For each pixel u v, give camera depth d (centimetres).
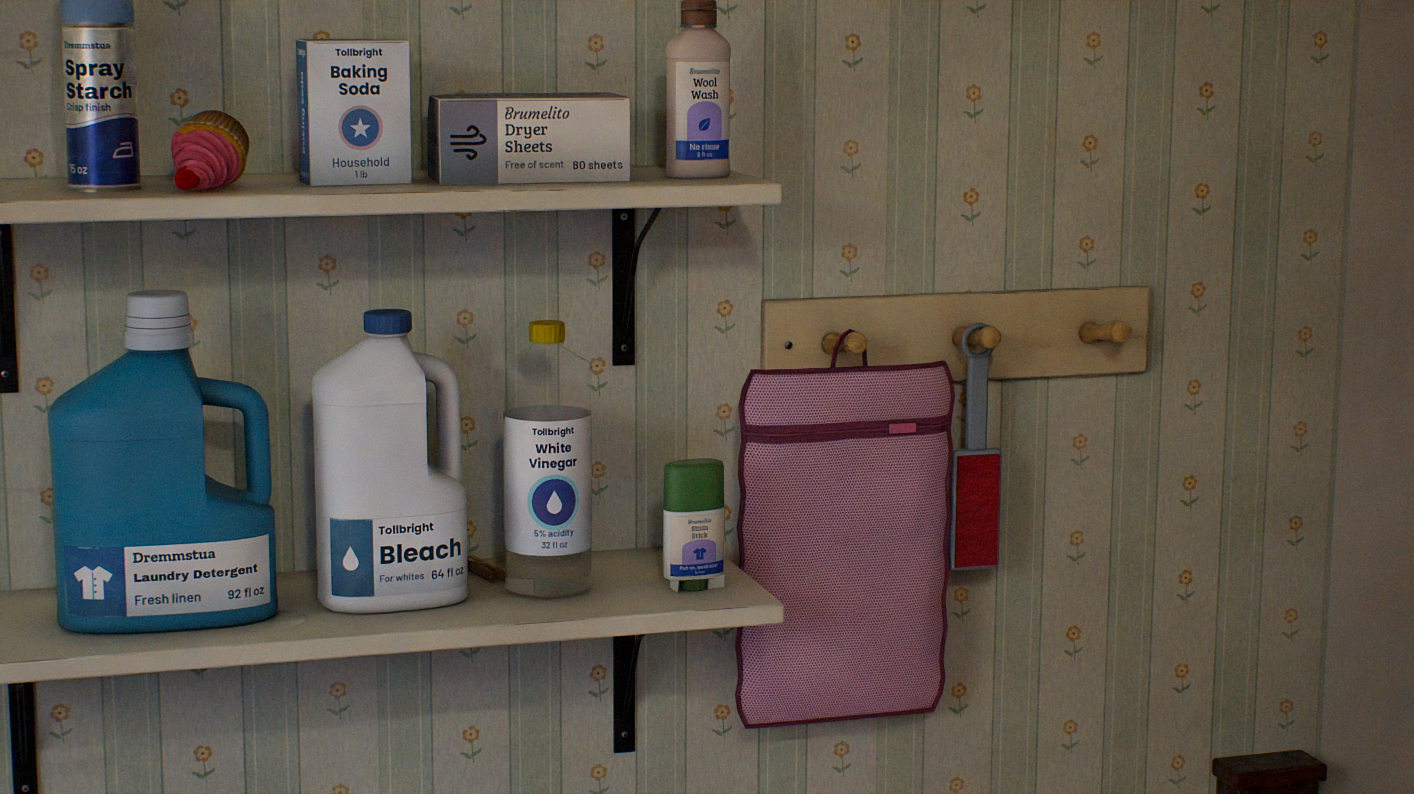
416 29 217.6
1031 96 236.3
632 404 230.0
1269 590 254.3
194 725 223.1
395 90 203.3
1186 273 244.7
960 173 235.6
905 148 233.4
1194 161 242.8
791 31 228.0
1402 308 252.9
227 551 202.2
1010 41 234.6
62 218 190.3
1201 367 247.2
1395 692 261.2
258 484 205.6
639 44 223.9
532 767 233.6
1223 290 246.3
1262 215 246.1
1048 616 247.1
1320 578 255.8
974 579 243.9
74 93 195.5
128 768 222.0
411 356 206.7
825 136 230.8
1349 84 246.4
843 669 232.7
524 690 231.9
